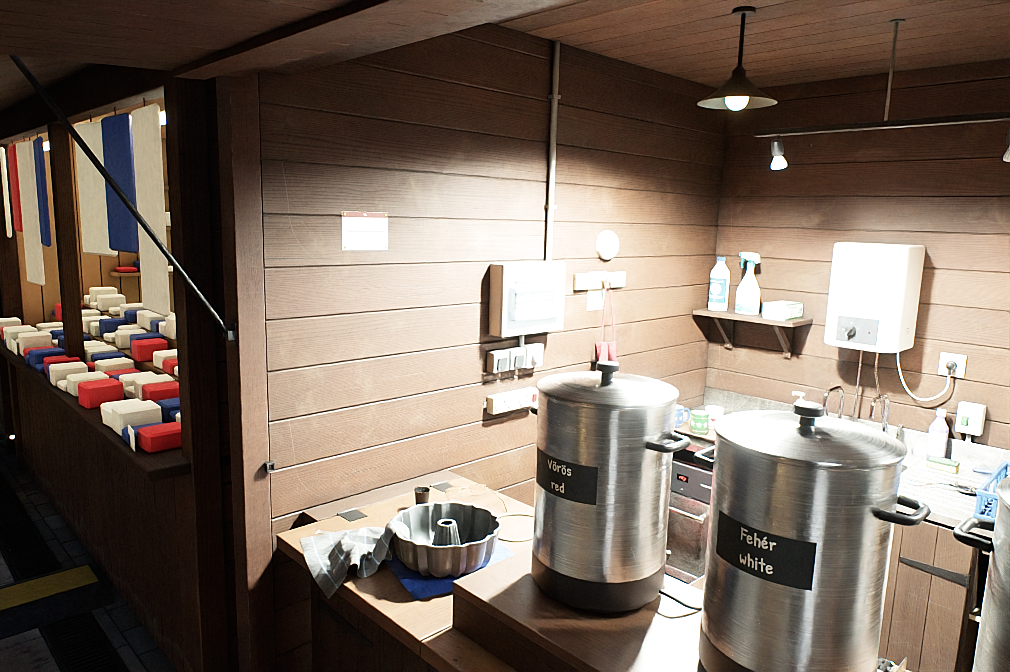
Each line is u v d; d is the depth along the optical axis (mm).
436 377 2210
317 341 1901
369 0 974
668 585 1398
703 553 2818
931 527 2191
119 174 2647
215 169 2186
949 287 2612
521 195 2357
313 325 1886
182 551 2499
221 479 2332
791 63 2583
